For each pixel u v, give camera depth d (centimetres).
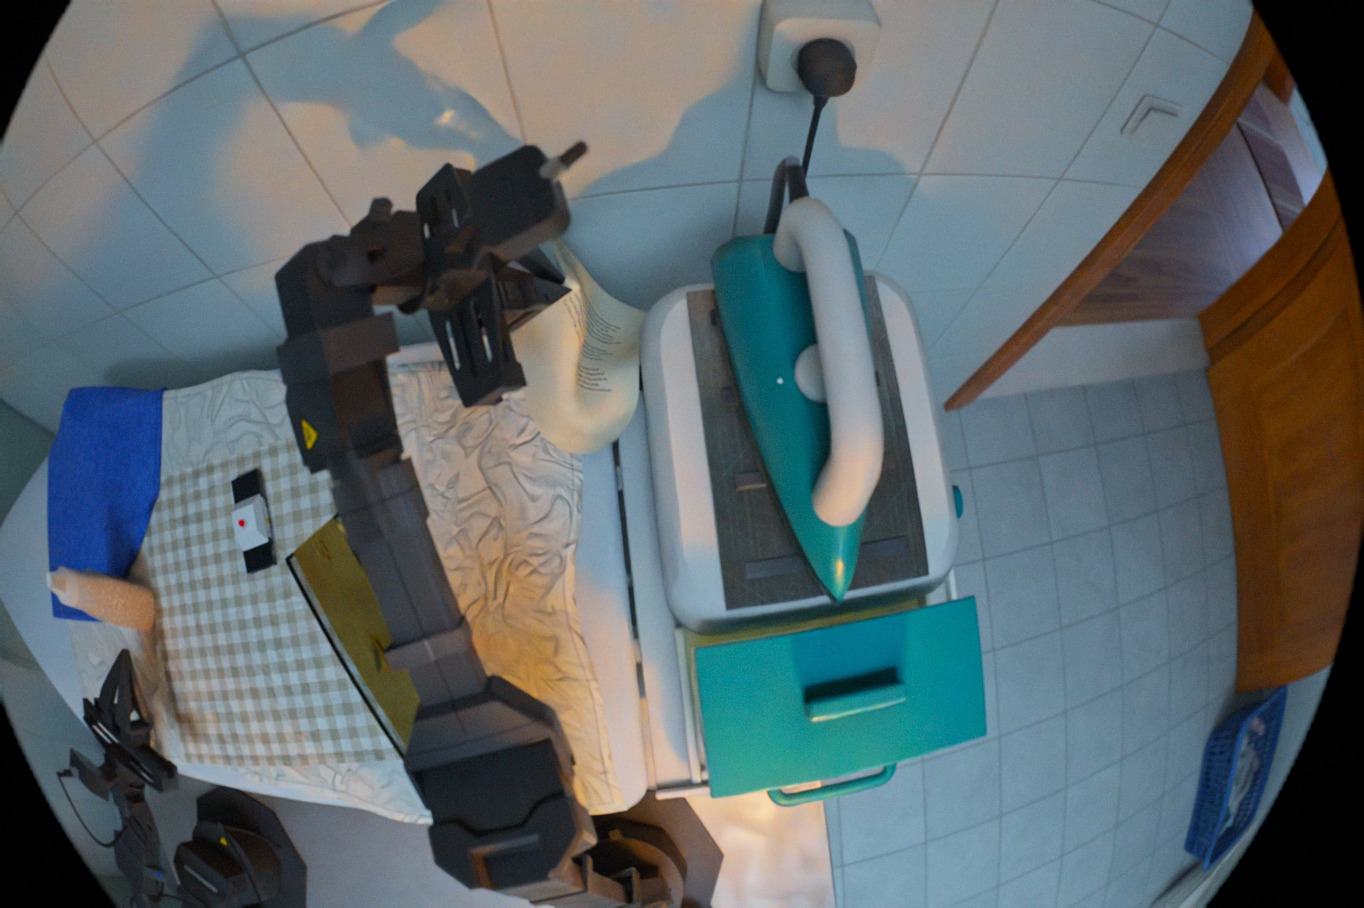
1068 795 131.6
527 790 37.9
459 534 61.4
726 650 46.9
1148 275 167.8
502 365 42.0
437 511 61.9
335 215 64.5
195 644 58.0
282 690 57.2
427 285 40.5
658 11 47.2
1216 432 154.9
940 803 133.9
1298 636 100.5
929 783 135.4
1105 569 146.5
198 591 59.5
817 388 46.7
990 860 128.6
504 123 57.2
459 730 37.8
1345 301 74.3
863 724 45.3
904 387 54.5
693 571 51.1
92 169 43.3
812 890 69.5
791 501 48.7
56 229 47.6
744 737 45.3
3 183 32.8
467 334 45.9
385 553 37.0
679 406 54.3
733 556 51.1
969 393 145.1
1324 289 87.5
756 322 49.3
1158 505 150.1
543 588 60.1
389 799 54.8
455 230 38.4
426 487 62.5
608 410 58.6
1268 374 125.1
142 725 46.6
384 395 37.6
